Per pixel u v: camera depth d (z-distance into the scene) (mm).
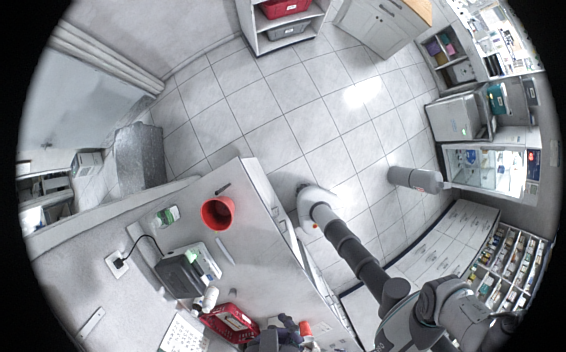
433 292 173
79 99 419
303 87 1405
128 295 283
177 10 612
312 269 1118
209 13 818
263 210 566
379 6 819
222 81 1322
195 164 1375
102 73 485
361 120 1493
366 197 1580
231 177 544
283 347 99
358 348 766
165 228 533
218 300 589
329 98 1440
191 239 549
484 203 1300
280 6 778
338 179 1526
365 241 1638
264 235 576
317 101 1432
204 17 831
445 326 96
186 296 432
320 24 1102
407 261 1505
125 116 1075
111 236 347
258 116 1393
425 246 1501
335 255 1614
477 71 783
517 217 594
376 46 1341
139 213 557
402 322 213
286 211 1506
